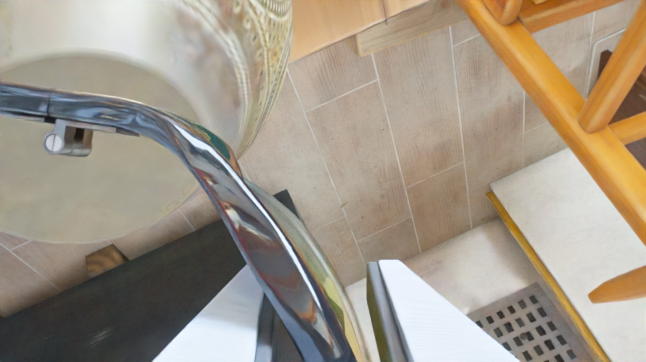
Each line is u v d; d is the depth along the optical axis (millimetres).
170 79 165
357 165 1621
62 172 175
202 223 1579
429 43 1398
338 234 1819
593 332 1589
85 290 1466
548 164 1881
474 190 1895
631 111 1606
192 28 171
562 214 1783
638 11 493
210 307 82
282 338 1242
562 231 1755
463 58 1469
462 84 1533
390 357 72
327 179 1621
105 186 184
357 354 87
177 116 85
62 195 181
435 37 1391
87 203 187
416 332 74
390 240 1939
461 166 1782
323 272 92
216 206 74
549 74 658
